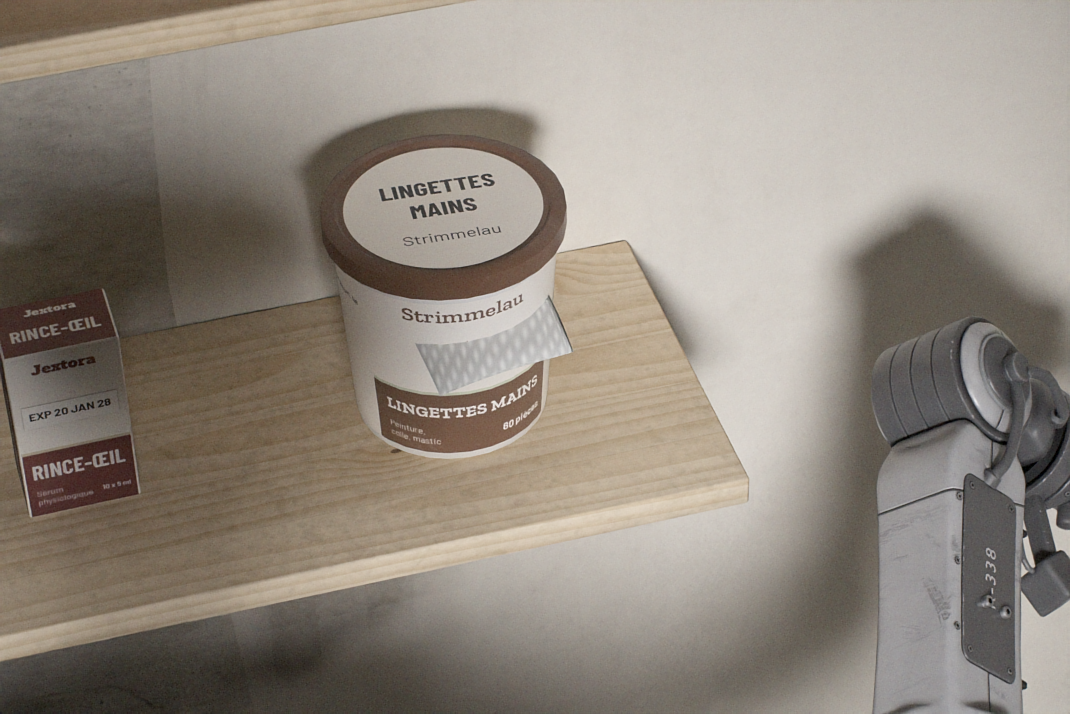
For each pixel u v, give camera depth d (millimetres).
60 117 1493
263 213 1570
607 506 1484
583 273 1630
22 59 1172
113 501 1492
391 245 1443
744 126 1628
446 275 1422
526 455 1514
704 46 1585
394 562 1463
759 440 1784
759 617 1884
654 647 1873
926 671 1397
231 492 1496
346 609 1773
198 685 1776
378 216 1462
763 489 1812
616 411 1540
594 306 1607
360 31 1515
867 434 1808
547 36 1551
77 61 1180
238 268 1588
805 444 1798
